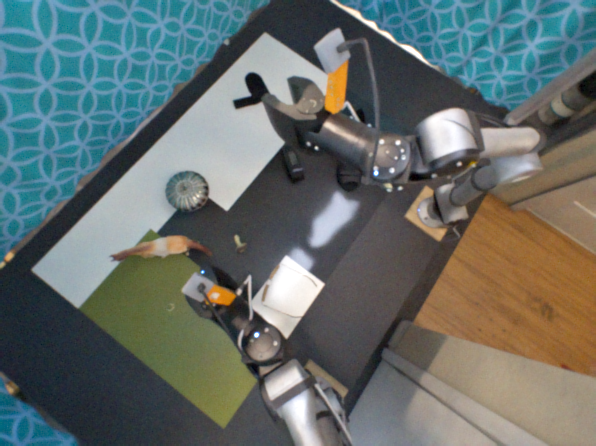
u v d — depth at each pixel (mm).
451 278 1654
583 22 742
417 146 372
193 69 993
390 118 1025
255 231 900
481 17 879
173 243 750
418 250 925
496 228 1743
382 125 1016
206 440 766
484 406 797
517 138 392
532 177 1507
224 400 789
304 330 845
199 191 848
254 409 790
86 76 710
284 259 887
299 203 931
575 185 1380
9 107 615
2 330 790
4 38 541
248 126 979
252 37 1062
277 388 416
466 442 779
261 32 1070
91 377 780
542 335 1617
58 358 784
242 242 889
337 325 855
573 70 798
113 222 875
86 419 757
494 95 1034
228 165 942
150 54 823
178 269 858
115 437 753
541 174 1459
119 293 831
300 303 861
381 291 887
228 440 770
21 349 783
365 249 913
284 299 860
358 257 906
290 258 889
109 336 805
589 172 1299
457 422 846
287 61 1048
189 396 785
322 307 864
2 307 803
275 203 925
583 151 1238
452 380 968
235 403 789
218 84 1007
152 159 929
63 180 839
